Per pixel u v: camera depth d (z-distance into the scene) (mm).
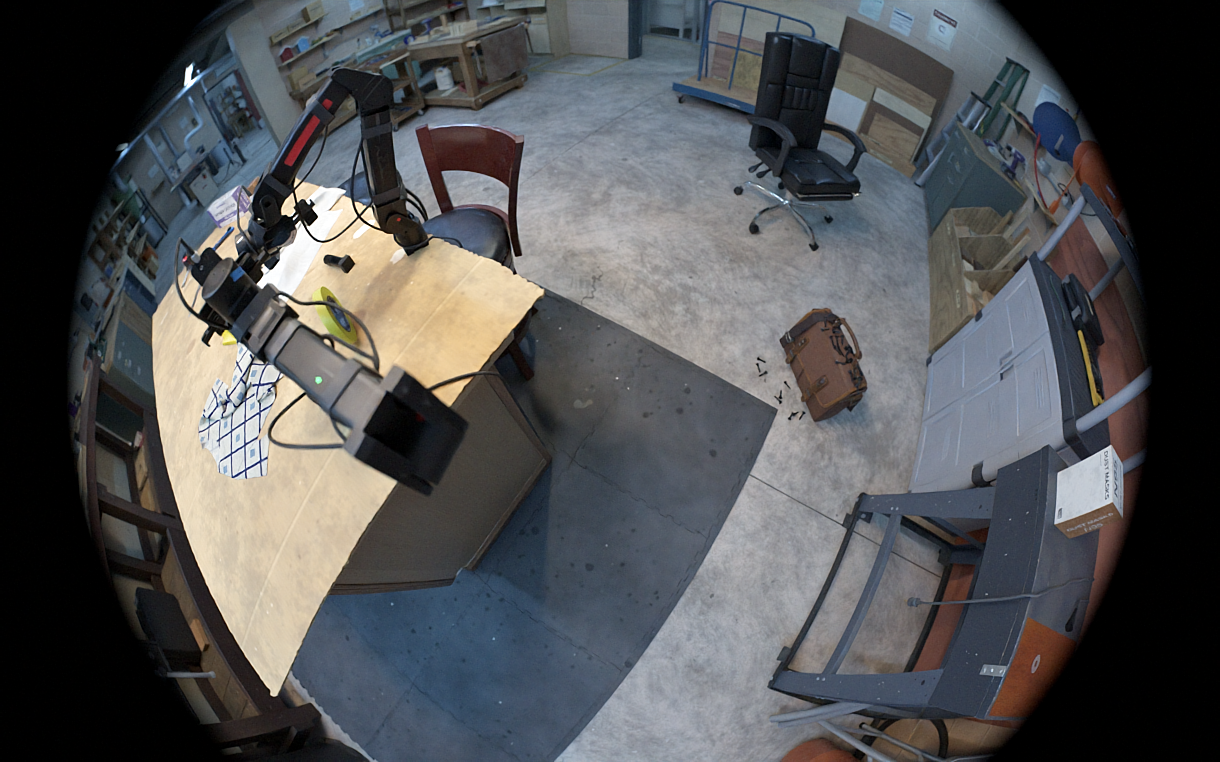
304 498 468
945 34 1280
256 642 329
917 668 864
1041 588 281
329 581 410
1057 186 794
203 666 571
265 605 369
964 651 377
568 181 2247
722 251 1930
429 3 3274
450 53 2346
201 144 3460
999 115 1301
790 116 1563
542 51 3653
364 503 471
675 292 1799
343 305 647
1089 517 233
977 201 1542
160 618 478
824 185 1556
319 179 2672
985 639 341
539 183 2249
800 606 1138
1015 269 1240
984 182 1397
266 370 569
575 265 1890
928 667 808
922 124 2065
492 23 2341
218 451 494
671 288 1811
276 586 390
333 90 341
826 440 1441
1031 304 764
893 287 1842
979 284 1396
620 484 1385
